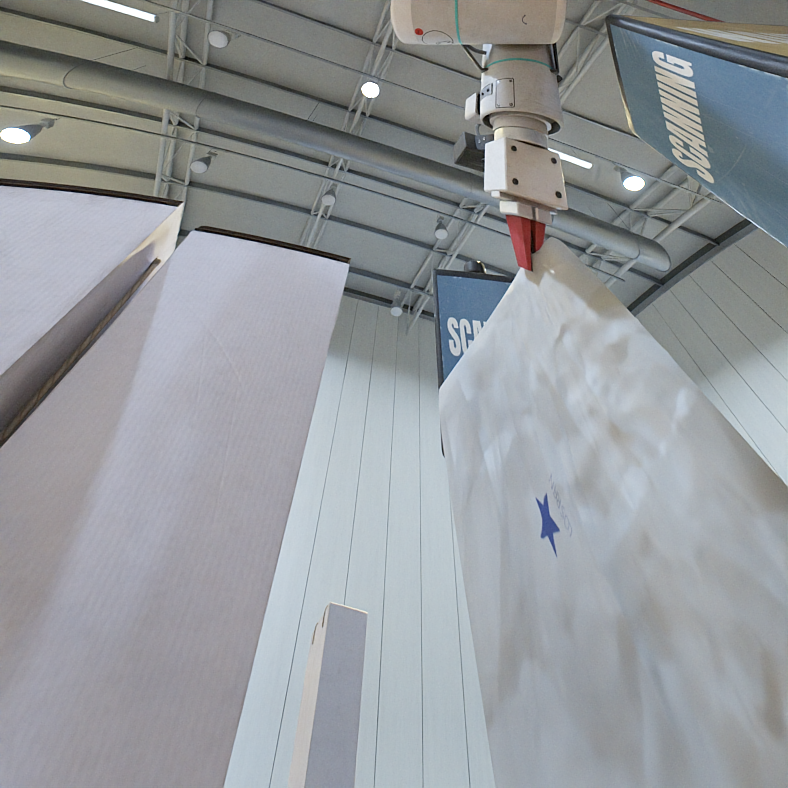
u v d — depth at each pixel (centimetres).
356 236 1228.9
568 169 1035.8
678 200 1059.8
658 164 1004.7
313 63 905.9
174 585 26.5
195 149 1063.5
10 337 29.9
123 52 913.7
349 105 965.5
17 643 24.9
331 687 201.5
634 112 22.3
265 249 42.7
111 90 750.8
